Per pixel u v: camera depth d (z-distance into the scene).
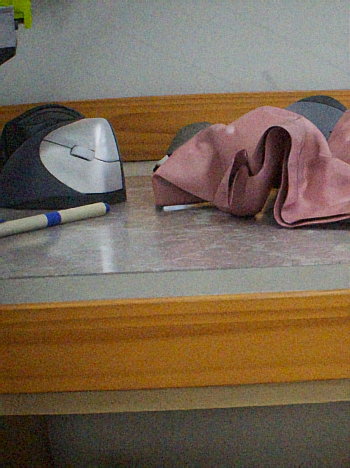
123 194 0.606
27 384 0.357
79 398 0.380
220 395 0.389
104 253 0.441
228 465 0.971
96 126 0.588
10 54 0.611
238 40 0.872
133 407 0.385
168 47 0.864
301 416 0.967
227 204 0.494
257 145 0.475
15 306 0.348
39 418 0.897
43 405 0.379
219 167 0.557
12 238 0.486
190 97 0.865
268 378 0.371
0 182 0.604
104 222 0.530
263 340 0.366
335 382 0.395
